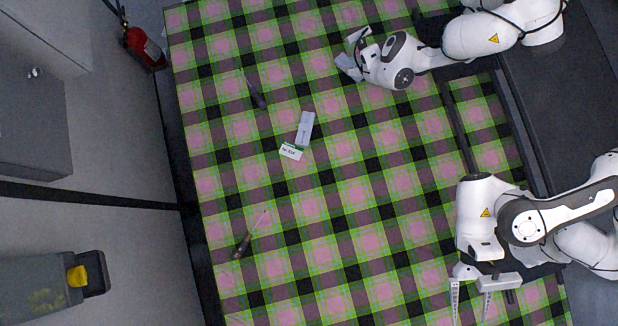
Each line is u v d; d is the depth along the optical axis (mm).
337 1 1339
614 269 766
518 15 674
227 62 1300
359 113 1262
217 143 1248
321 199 1211
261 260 1178
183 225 1764
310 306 1151
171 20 1335
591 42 2142
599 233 783
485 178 687
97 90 1240
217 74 1293
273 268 1173
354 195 1212
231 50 1308
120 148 1320
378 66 1020
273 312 1149
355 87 1278
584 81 2092
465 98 1268
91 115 1160
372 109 1264
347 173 1225
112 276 1036
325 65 1294
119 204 1197
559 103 2067
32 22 717
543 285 1151
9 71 681
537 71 2104
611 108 2060
